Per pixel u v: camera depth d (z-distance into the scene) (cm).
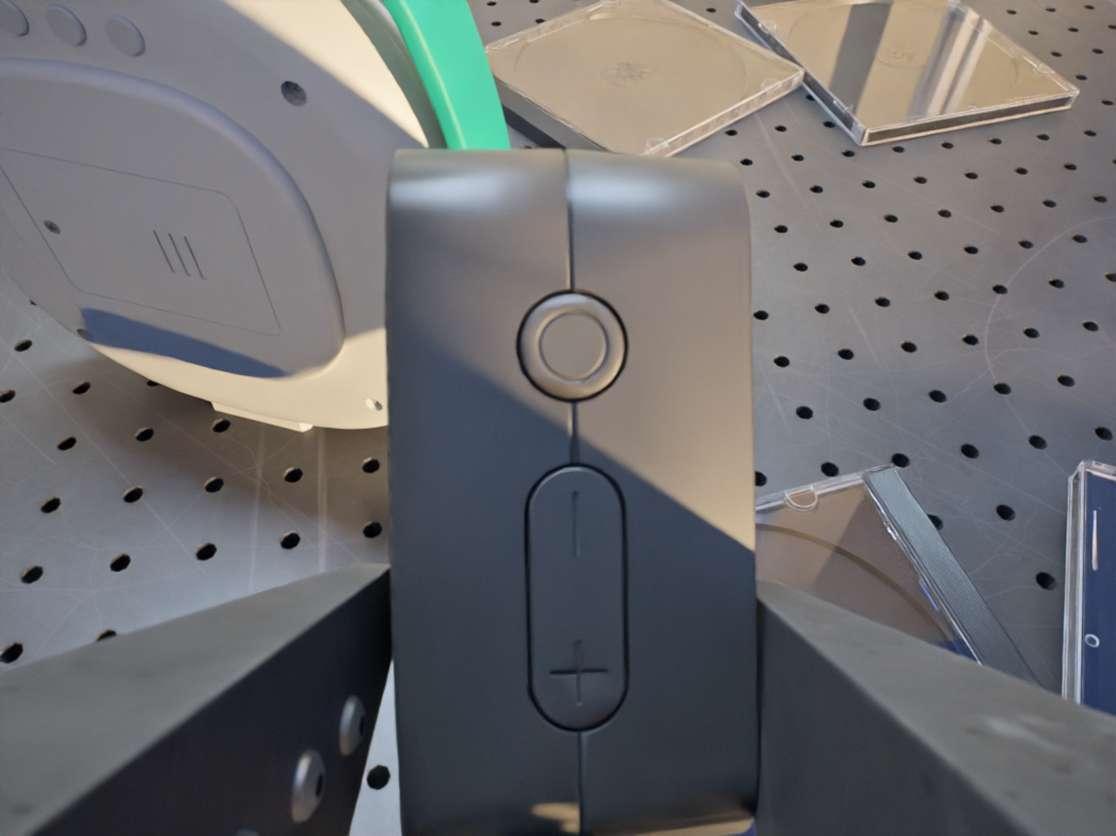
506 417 8.8
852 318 32.1
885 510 25.4
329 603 8.4
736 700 9.1
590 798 9.0
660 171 9.3
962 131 40.4
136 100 17.7
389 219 8.7
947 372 30.4
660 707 9.0
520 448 8.8
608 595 8.9
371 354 23.0
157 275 22.3
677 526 9.0
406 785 8.8
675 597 9.0
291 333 22.7
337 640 8.3
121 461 27.3
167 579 24.6
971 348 31.2
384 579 10.4
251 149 18.0
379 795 20.9
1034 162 38.9
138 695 5.4
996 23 47.5
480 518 8.8
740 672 9.1
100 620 23.8
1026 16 48.2
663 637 9.0
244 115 17.7
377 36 16.8
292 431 28.2
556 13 47.4
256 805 6.3
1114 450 28.2
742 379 9.1
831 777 6.9
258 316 22.5
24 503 26.2
